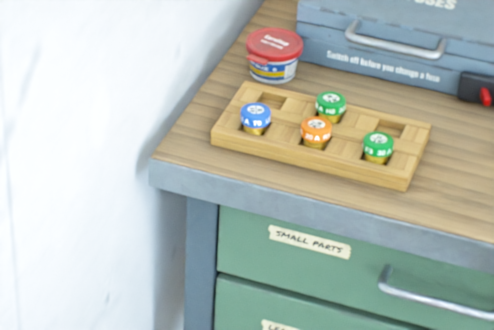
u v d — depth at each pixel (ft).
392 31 5.197
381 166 4.736
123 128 4.692
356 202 4.663
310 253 4.983
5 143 3.782
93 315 4.860
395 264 4.872
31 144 3.958
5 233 3.931
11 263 4.026
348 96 5.226
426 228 4.572
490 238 4.533
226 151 4.879
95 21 4.208
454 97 5.258
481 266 4.576
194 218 5.104
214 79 5.281
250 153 4.864
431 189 4.748
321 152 4.789
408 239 4.620
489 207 4.677
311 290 5.084
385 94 5.251
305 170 4.805
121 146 4.717
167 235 5.511
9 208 3.916
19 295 4.146
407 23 5.177
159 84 4.954
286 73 5.253
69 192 4.343
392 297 4.964
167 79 5.029
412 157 4.792
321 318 5.147
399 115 5.132
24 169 3.953
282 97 5.092
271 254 5.053
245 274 5.156
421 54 5.046
